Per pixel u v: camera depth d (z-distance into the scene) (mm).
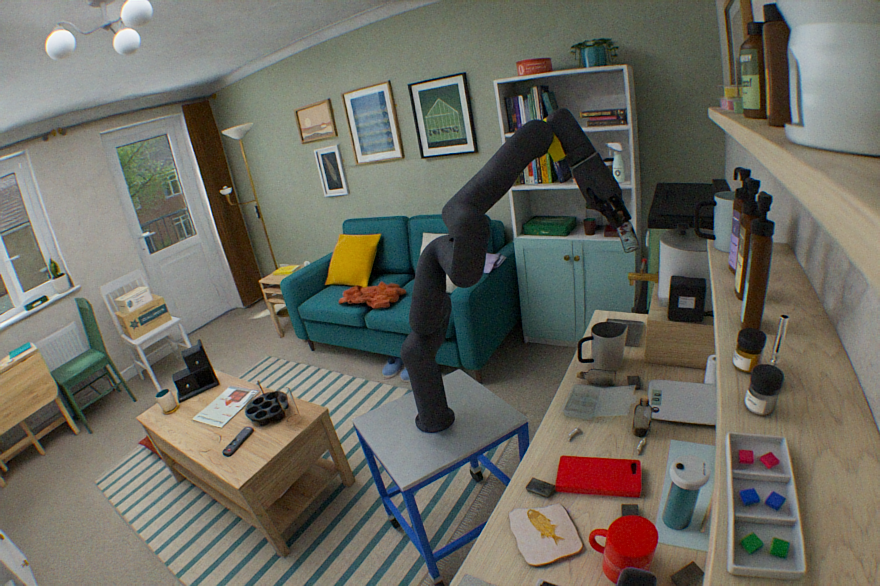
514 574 644
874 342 336
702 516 650
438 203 3001
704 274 966
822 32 149
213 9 1711
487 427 1275
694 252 954
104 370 3014
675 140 2044
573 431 918
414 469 1166
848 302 419
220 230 3907
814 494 271
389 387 2598
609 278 2291
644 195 2273
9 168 2314
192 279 3926
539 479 827
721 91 1797
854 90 144
